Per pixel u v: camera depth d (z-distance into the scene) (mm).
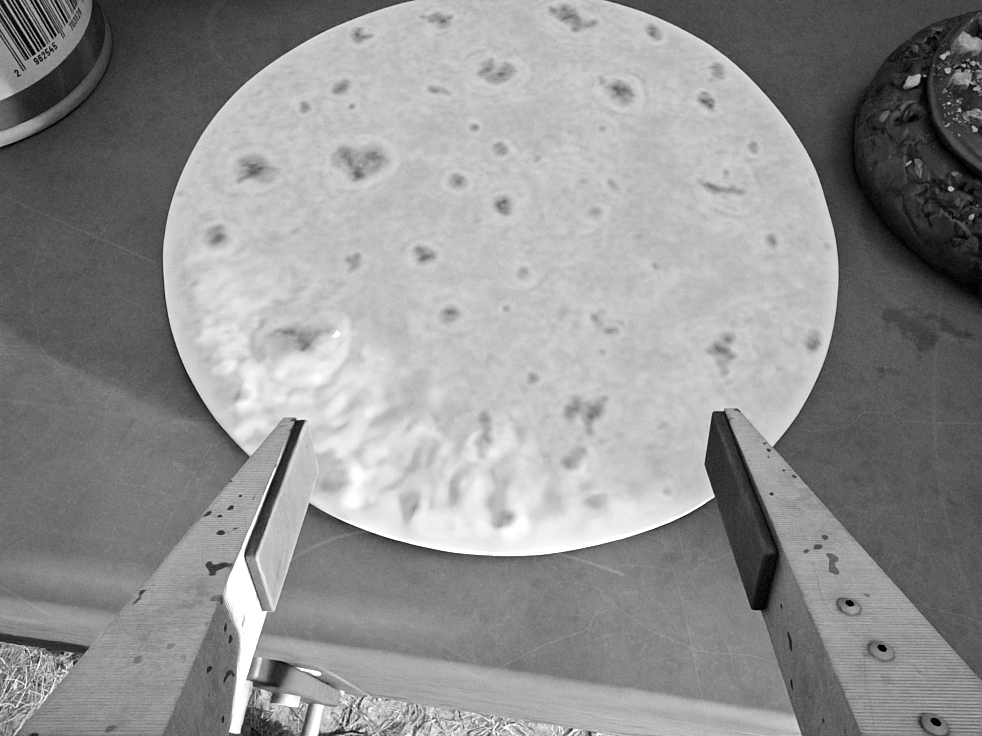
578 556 176
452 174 227
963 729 78
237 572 105
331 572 174
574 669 164
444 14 259
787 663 100
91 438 188
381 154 230
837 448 189
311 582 172
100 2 265
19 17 211
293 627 168
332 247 214
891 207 215
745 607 171
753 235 217
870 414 194
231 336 198
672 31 256
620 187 225
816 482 185
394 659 165
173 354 200
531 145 233
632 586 173
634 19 258
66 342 201
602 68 248
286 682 495
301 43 257
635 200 223
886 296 211
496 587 172
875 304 209
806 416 193
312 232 216
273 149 231
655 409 191
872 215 224
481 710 732
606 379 195
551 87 245
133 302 207
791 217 220
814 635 90
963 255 202
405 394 191
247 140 232
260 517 113
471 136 234
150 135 236
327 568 174
